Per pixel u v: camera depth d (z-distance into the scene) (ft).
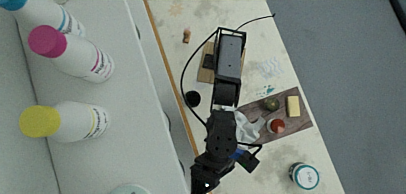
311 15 6.727
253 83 3.622
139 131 1.134
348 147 6.253
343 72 6.512
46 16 0.924
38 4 0.889
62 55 0.832
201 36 3.721
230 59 1.874
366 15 6.721
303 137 3.517
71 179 1.106
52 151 1.123
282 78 3.630
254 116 3.548
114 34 1.196
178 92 3.611
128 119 1.141
